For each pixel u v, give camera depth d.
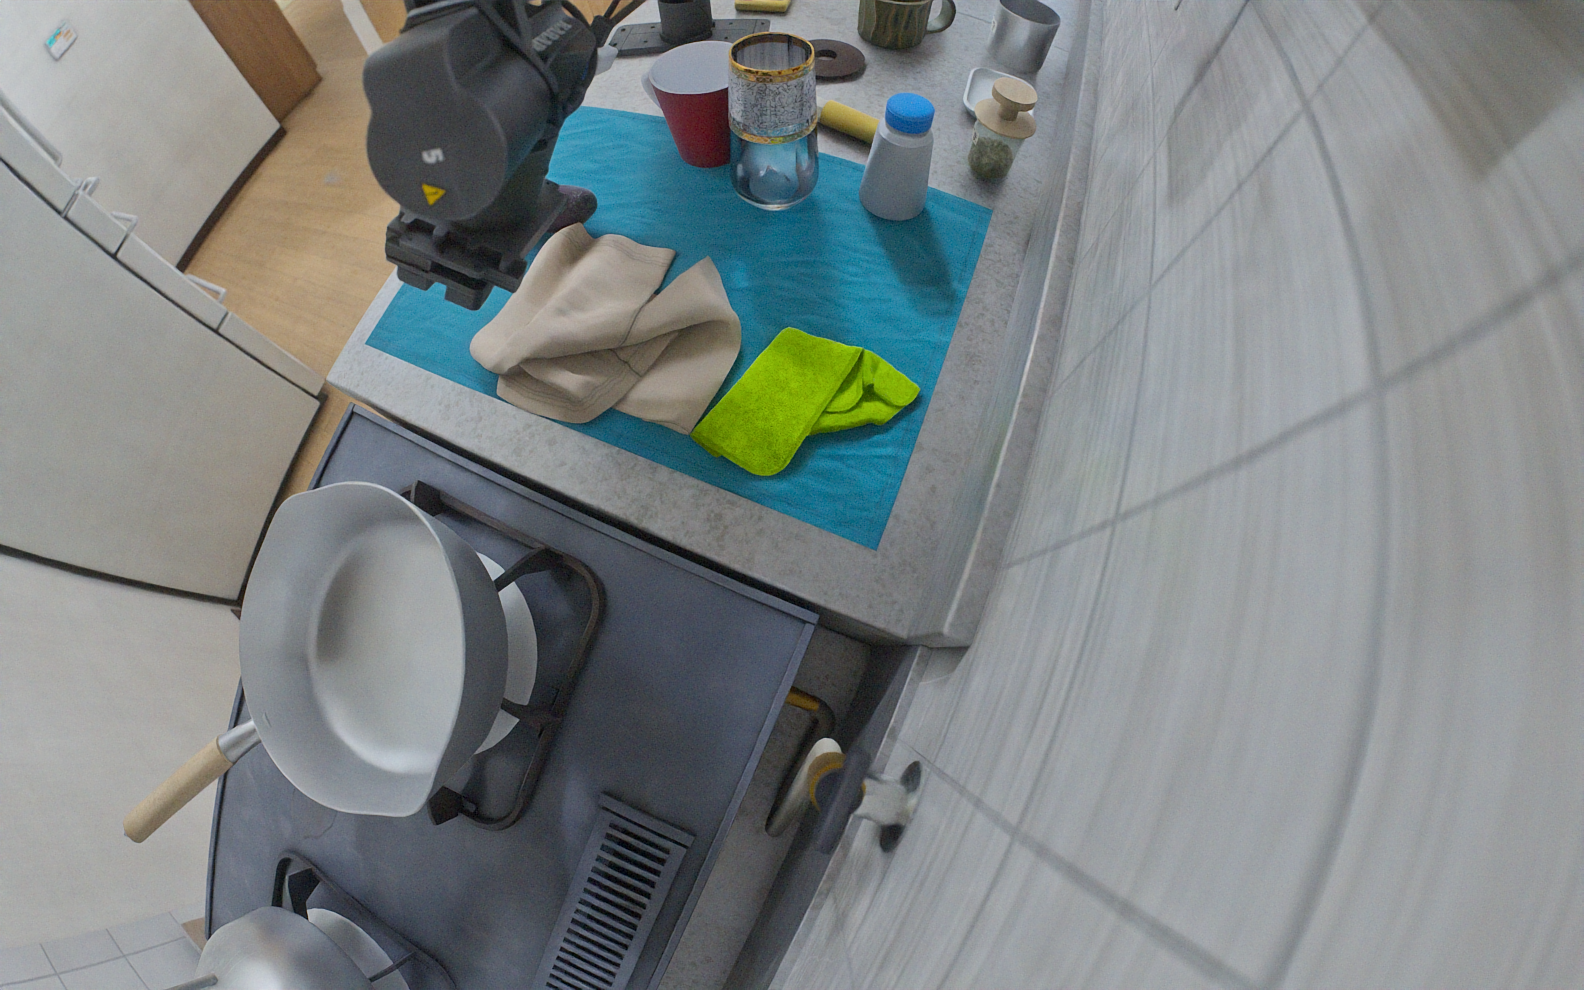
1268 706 0.076
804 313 0.431
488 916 0.318
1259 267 0.116
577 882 0.323
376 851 0.325
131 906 0.225
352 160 1.636
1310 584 0.076
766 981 0.308
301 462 1.303
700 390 0.402
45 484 0.476
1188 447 0.138
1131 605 0.142
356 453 0.406
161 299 0.683
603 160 0.478
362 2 1.008
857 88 0.509
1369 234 0.070
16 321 0.309
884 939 0.196
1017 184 0.475
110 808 0.306
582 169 0.475
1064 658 0.171
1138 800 0.102
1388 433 0.063
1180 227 0.176
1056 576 0.205
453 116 0.133
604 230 0.454
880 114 0.497
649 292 0.416
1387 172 0.062
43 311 0.374
